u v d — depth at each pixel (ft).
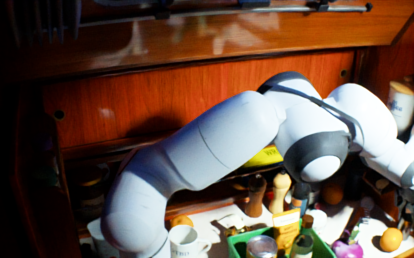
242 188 4.328
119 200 2.182
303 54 3.727
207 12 2.462
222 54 2.959
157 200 2.306
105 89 3.085
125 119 3.275
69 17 1.957
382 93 3.863
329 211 4.075
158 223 2.259
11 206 1.876
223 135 2.085
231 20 2.661
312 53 3.763
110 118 3.216
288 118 2.176
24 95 2.616
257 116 2.054
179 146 2.191
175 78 3.286
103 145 3.213
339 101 2.252
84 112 3.099
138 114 3.302
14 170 1.630
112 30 2.374
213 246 3.610
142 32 2.483
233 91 3.611
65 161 3.151
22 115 2.294
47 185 2.052
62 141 3.132
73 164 3.157
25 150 2.162
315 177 2.113
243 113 2.065
